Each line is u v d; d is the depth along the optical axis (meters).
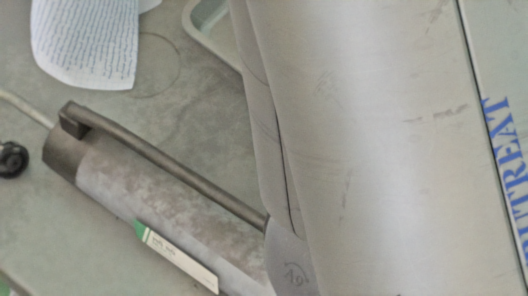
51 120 1.101
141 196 1.047
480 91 0.336
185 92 1.157
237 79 1.164
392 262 0.353
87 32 1.147
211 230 1.030
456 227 0.345
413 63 0.333
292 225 0.547
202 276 1.043
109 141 1.066
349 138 0.346
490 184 0.342
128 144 1.015
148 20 1.192
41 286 1.065
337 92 0.343
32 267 1.072
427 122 0.338
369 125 0.342
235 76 1.166
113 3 1.152
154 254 1.081
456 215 0.344
